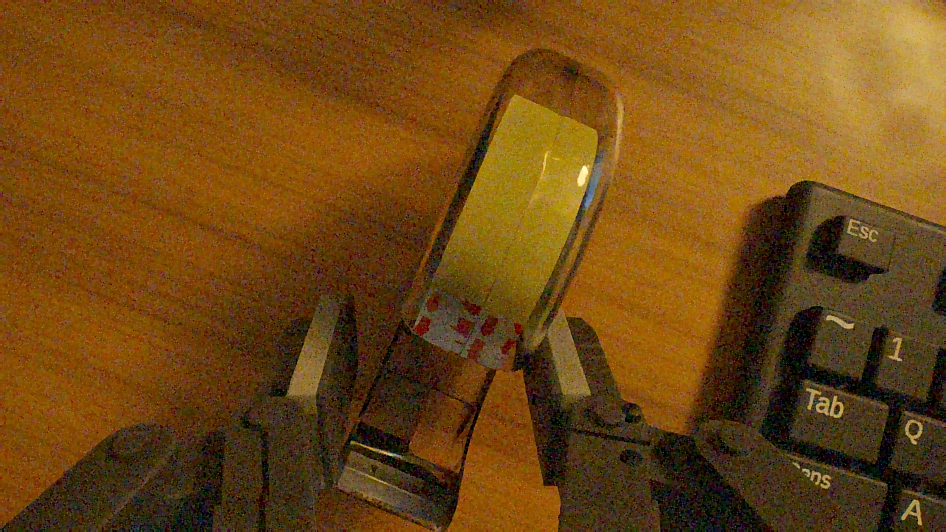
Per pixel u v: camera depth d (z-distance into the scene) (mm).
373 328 170
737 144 180
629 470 92
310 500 80
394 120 175
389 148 174
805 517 85
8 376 163
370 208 172
